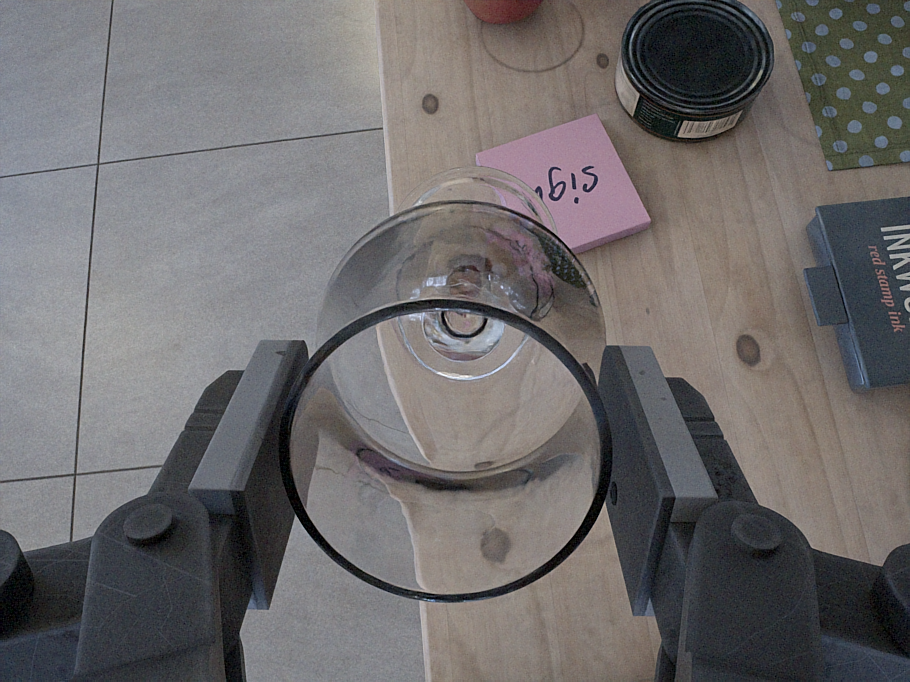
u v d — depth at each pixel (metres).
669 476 0.082
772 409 0.348
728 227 0.379
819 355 0.355
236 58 1.351
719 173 0.390
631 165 0.395
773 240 0.376
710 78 0.375
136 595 0.065
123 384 1.159
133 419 1.139
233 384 0.104
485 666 0.320
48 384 1.167
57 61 1.378
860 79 0.401
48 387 1.165
